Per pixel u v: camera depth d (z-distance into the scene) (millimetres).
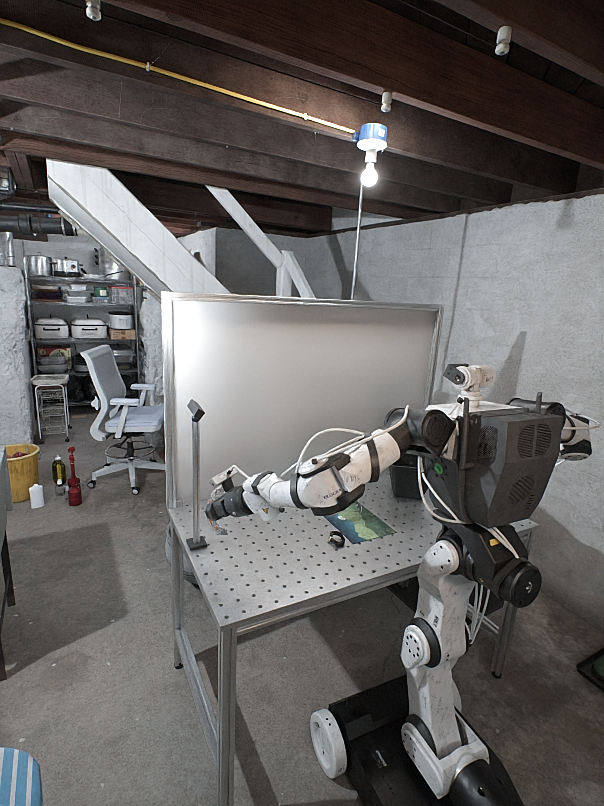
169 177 2516
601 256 2205
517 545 1155
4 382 3961
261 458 1945
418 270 3322
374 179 1697
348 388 2073
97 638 2101
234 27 1046
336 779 1555
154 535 2979
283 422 1951
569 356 2381
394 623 2309
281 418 1941
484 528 1171
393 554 1547
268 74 1490
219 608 1240
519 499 1103
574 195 2314
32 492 3198
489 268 2778
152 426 3467
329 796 1501
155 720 1726
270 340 1821
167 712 1761
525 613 2441
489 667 2068
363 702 1643
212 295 1632
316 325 1906
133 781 1511
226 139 1853
